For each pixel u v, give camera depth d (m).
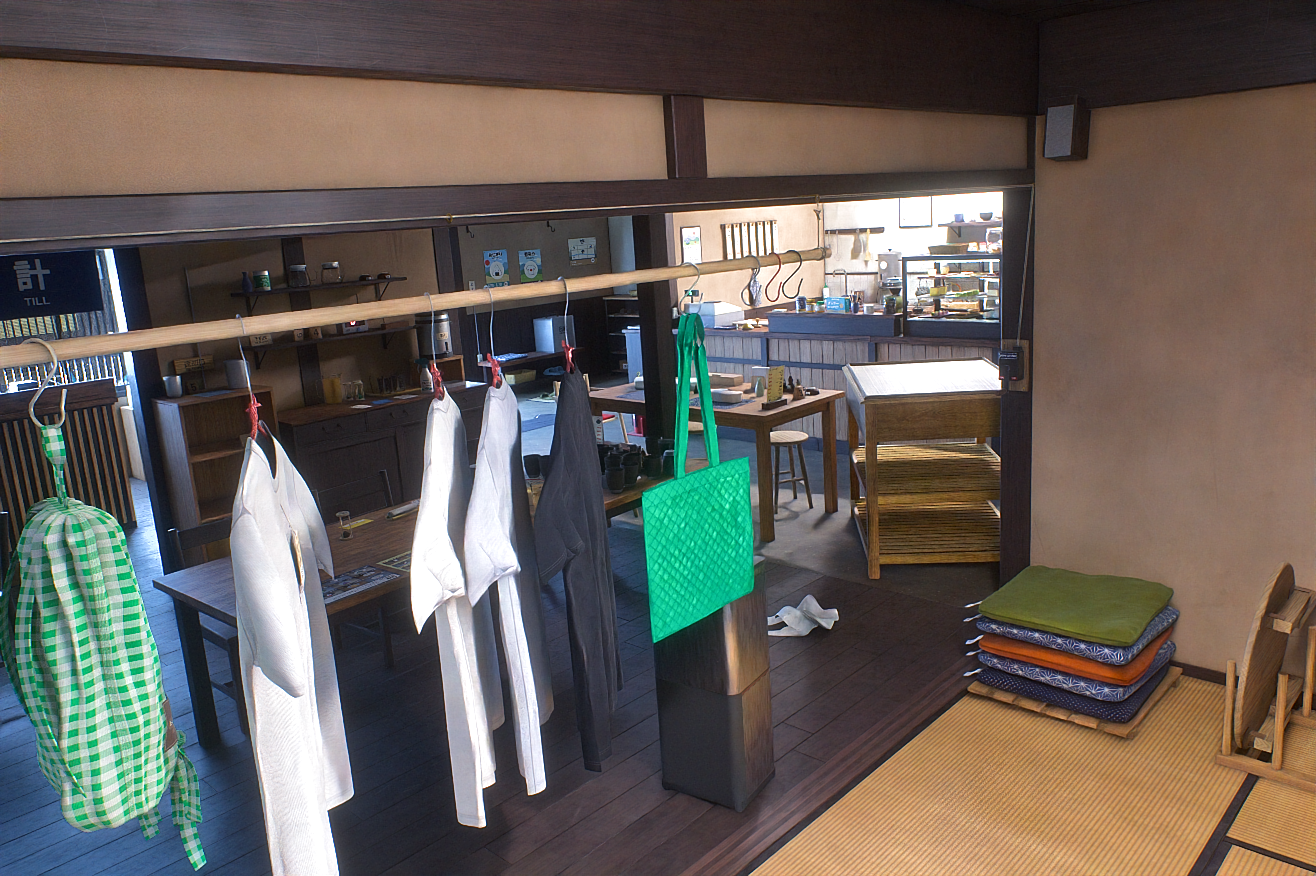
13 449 5.949
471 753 1.699
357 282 5.763
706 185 2.328
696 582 2.339
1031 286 3.722
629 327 8.466
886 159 2.940
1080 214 3.553
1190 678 3.591
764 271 8.871
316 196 1.631
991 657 3.526
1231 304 3.277
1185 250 3.340
